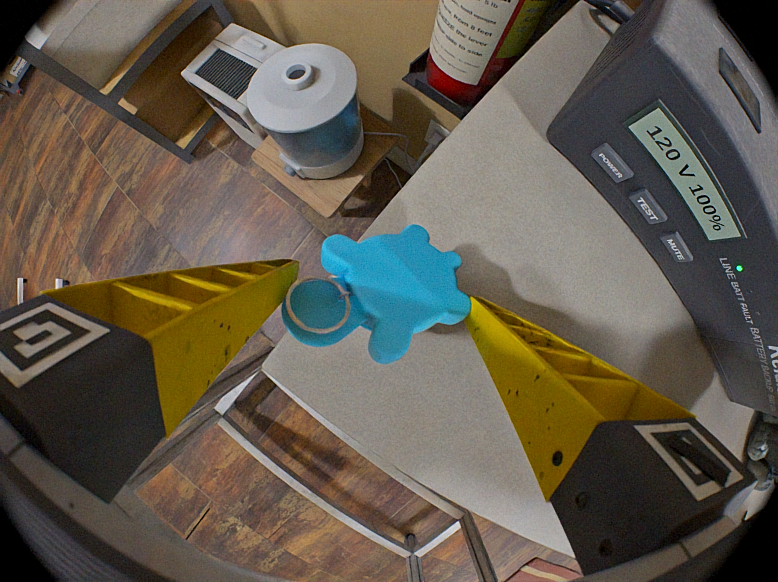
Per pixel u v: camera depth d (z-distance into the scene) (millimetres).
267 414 1063
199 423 806
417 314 106
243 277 82
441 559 1083
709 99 56
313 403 162
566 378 54
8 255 1029
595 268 163
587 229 163
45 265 1038
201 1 526
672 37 54
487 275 163
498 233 162
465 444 164
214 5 572
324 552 1075
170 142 869
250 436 956
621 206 150
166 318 52
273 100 429
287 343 162
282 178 696
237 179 1050
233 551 1071
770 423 146
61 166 1031
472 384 163
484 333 97
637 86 81
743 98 52
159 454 587
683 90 63
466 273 162
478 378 163
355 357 162
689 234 115
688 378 166
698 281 131
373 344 97
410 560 921
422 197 162
